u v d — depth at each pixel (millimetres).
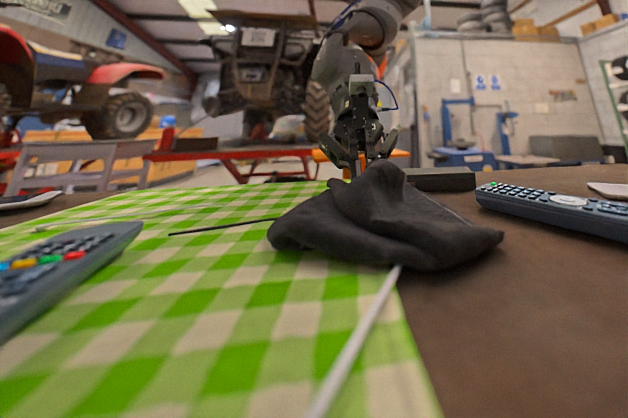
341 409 80
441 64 4182
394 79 6105
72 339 109
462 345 103
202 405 82
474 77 4206
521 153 3921
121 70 2708
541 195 245
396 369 92
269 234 187
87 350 102
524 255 171
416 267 149
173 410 80
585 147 3566
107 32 6953
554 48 4666
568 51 4698
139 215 265
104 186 1637
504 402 81
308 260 168
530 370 92
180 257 177
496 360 96
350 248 161
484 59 4347
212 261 169
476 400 82
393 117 6325
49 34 5625
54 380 91
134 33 7758
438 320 116
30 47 2253
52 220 256
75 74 2508
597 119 4337
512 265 160
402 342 103
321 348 102
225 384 88
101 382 90
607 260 163
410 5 748
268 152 1551
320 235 168
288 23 2031
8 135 2242
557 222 214
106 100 2509
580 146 3558
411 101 4341
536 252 175
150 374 92
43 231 227
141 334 110
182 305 127
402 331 109
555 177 412
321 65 478
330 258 171
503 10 4880
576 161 3476
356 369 93
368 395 84
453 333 109
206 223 237
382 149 324
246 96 1790
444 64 4191
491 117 4029
